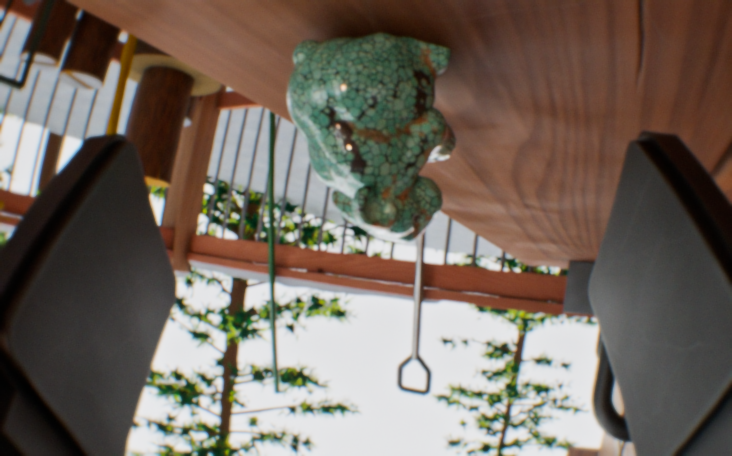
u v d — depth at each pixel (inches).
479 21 2.87
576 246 12.54
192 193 88.99
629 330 2.44
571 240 11.59
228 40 3.57
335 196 3.61
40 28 32.33
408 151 3.25
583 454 249.19
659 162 2.20
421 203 3.49
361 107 3.02
